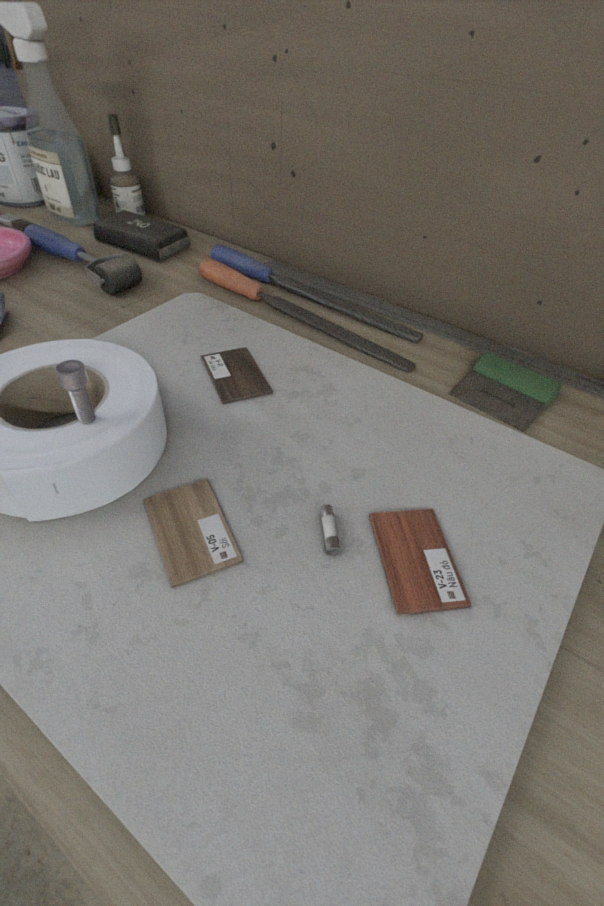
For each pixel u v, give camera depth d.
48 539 0.340
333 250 0.636
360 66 0.496
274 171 0.623
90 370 0.394
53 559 0.329
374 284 0.628
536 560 0.345
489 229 0.508
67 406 0.424
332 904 0.214
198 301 0.584
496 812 0.240
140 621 0.301
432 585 0.324
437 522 0.361
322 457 0.408
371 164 0.544
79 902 0.832
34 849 0.878
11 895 0.835
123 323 0.543
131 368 0.396
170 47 0.614
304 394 0.467
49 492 0.331
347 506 0.372
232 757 0.252
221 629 0.300
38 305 0.585
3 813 0.913
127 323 0.543
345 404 0.459
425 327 0.585
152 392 0.376
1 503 0.342
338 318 0.593
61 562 0.328
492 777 0.250
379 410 0.454
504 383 0.501
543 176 0.454
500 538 0.357
